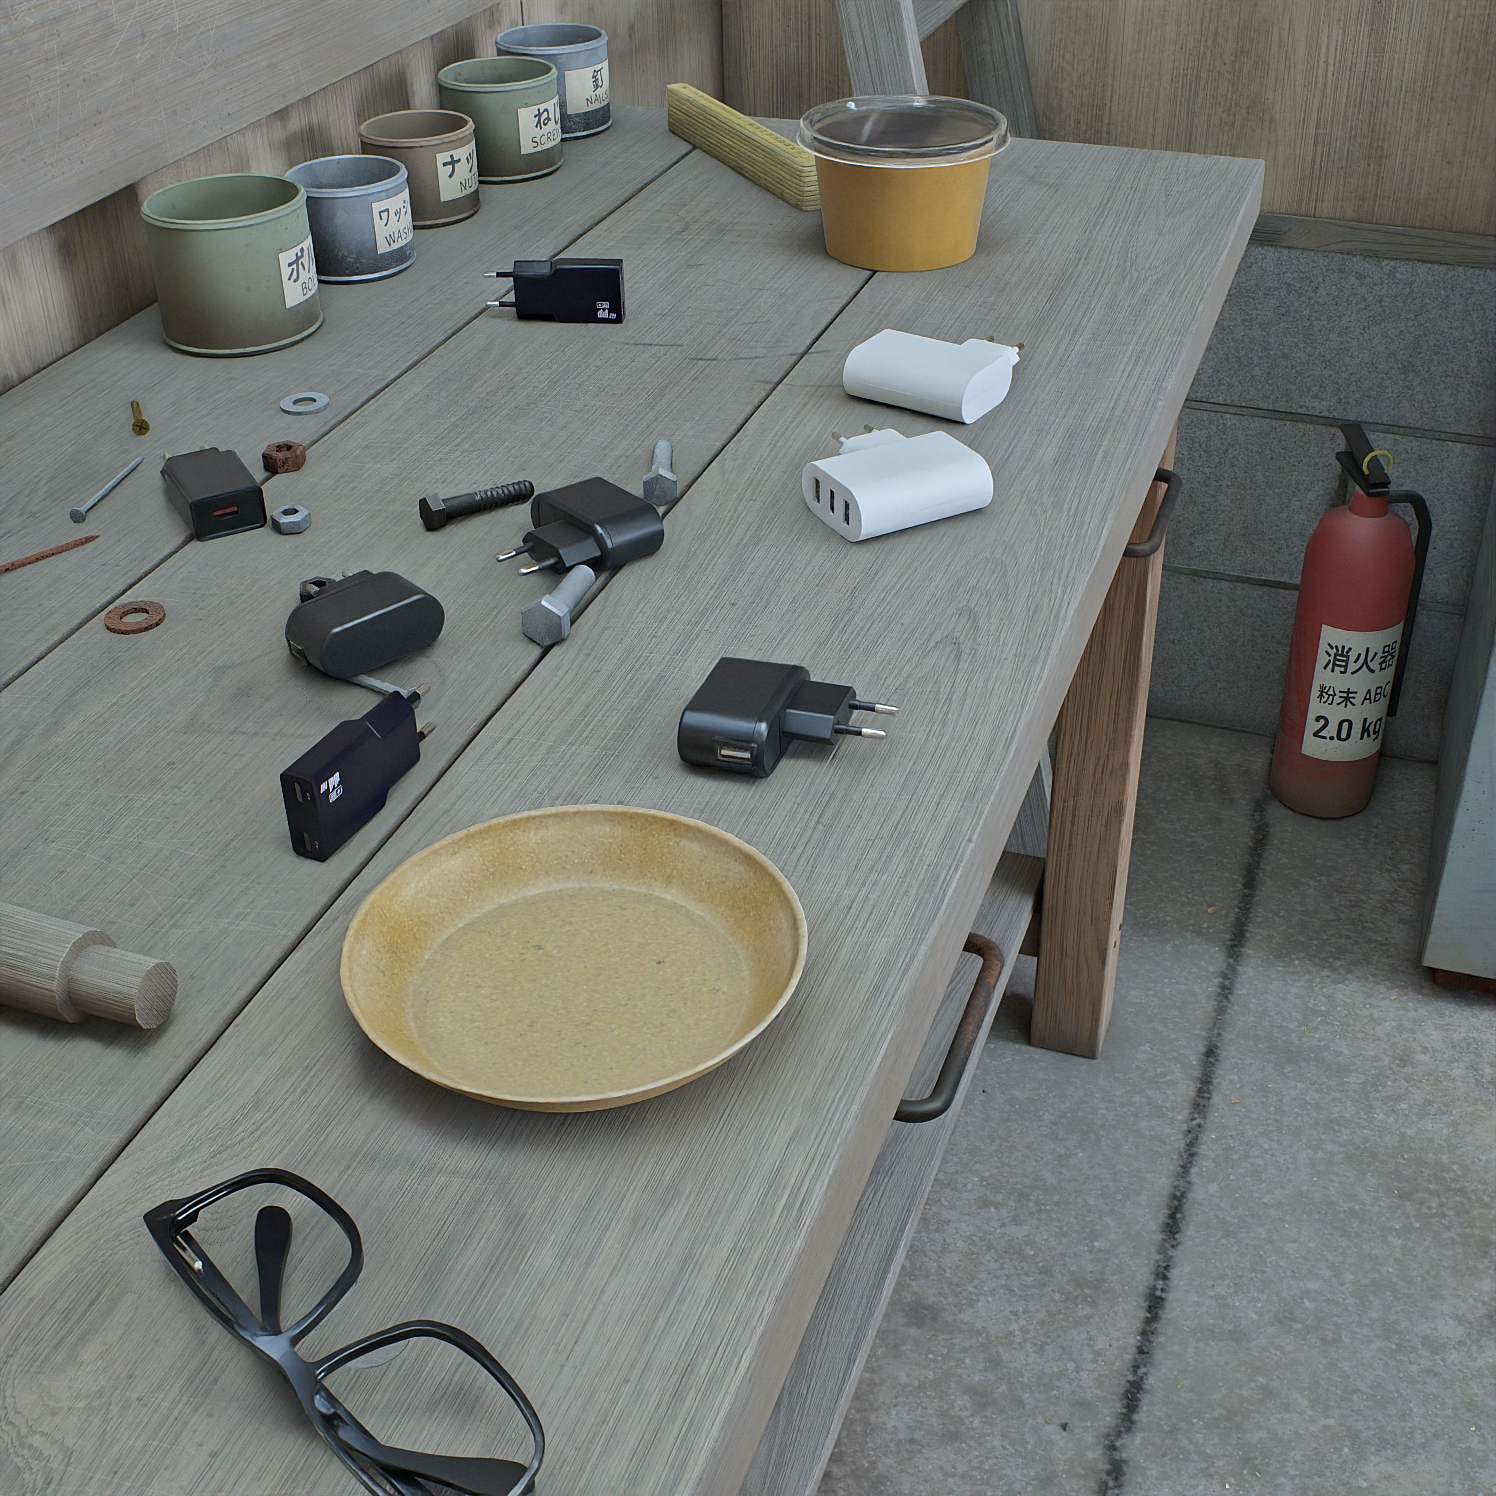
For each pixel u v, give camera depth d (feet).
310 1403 1.524
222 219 3.444
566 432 3.271
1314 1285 5.097
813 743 2.446
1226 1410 4.766
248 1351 1.653
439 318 3.738
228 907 2.182
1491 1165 5.447
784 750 2.415
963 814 2.310
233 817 2.332
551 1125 1.881
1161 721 7.447
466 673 2.608
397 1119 1.891
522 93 4.364
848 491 2.868
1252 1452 4.660
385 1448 1.534
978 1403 4.802
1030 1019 6.015
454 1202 1.797
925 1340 4.974
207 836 2.299
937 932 2.130
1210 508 6.936
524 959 2.075
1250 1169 5.457
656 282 3.888
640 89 6.038
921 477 2.903
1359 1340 4.937
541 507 2.889
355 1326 1.675
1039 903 5.719
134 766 2.430
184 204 3.667
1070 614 2.717
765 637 2.673
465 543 2.931
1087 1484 4.595
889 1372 4.890
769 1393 1.724
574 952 2.084
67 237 3.588
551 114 4.451
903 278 3.881
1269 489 6.821
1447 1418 4.725
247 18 3.893
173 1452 1.565
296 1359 1.556
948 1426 4.747
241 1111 1.903
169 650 2.675
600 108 4.775
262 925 2.154
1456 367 6.367
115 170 3.585
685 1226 1.768
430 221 4.190
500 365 3.530
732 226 4.179
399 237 3.917
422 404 3.385
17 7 3.253
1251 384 6.640
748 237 4.115
